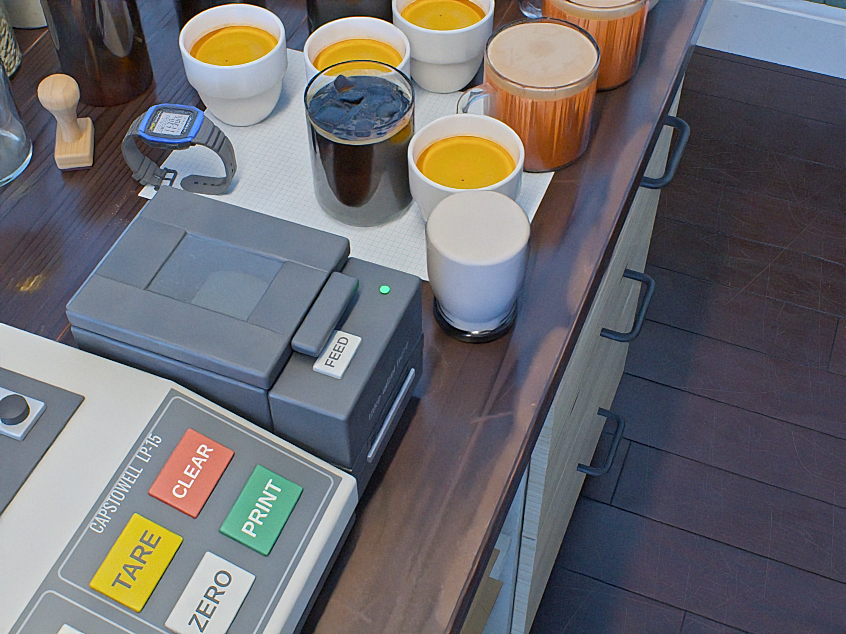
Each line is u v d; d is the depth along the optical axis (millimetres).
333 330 675
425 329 819
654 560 1714
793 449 1836
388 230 881
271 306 667
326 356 659
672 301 2037
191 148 943
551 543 1474
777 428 1862
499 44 890
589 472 1508
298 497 651
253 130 957
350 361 659
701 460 1825
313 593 660
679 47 1023
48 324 826
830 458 1825
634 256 1427
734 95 2395
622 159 931
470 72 966
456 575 696
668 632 1641
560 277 850
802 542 1730
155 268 687
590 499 1782
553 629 1645
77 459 636
